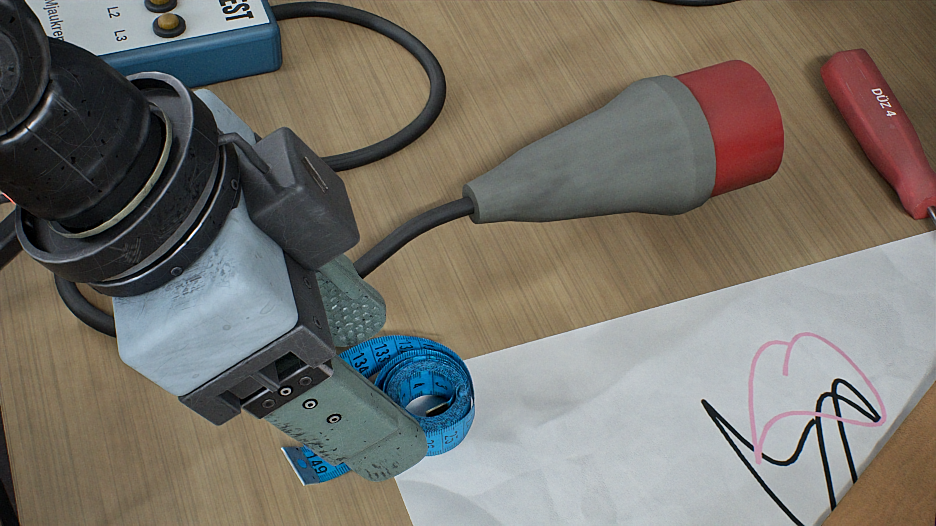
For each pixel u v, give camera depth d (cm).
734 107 59.0
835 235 61.9
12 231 42.3
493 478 52.4
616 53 70.0
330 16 70.5
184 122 40.7
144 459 52.4
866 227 62.3
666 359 56.7
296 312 41.5
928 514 51.6
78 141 37.6
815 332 58.0
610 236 61.3
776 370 56.5
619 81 68.5
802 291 59.5
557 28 71.2
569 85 68.1
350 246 44.1
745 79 59.8
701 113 58.3
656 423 54.5
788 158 65.2
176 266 40.5
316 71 68.1
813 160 65.2
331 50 69.2
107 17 65.5
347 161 62.9
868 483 52.5
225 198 40.9
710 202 63.0
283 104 66.4
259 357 42.0
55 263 39.6
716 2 72.1
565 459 53.2
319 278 51.3
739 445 53.9
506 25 71.1
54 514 50.7
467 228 61.3
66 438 52.9
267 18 65.9
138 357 40.5
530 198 57.3
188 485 51.7
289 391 44.1
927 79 69.6
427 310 58.0
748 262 60.6
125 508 51.0
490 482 52.3
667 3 72.3
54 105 36.7
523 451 53.3
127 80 39.9
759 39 71.2
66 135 37.3
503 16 71.6
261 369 42.8
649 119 58.1
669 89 58.7
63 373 55.0
